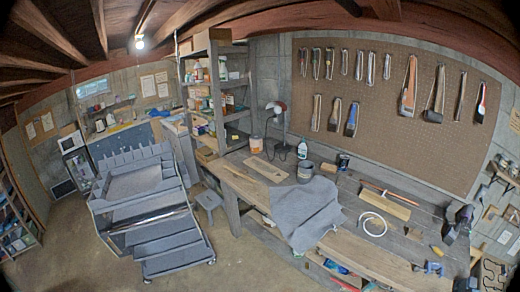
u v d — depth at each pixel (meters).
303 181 1.052
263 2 1.083
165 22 1.596
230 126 2.195
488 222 0.327
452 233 0.439
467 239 0.395
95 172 2.013
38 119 1.238
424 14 0.447
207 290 1.144
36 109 1.161
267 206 0.909
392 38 0.674
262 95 1.609
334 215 0.806
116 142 2.205
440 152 0.650
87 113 1.876
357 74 0.881
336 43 0.924
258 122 1.787
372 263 0.539
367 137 1.011
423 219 0.660
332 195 0.876
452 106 0.524
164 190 0.921
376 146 0.981
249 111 1.684
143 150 1.135
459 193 0.564
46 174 1.530
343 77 0.990
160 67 2.804
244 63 1.621
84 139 1.821
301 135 1.449
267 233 1.531
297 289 1.152
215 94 1.320
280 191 1.006
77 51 1.047
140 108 2.804
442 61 0.486
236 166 1.263
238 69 1.715
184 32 2.111
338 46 0.924
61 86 1.490
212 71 1.228
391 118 0.850
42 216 1.135
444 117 0.584
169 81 3.010
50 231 1.114
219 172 1.197
